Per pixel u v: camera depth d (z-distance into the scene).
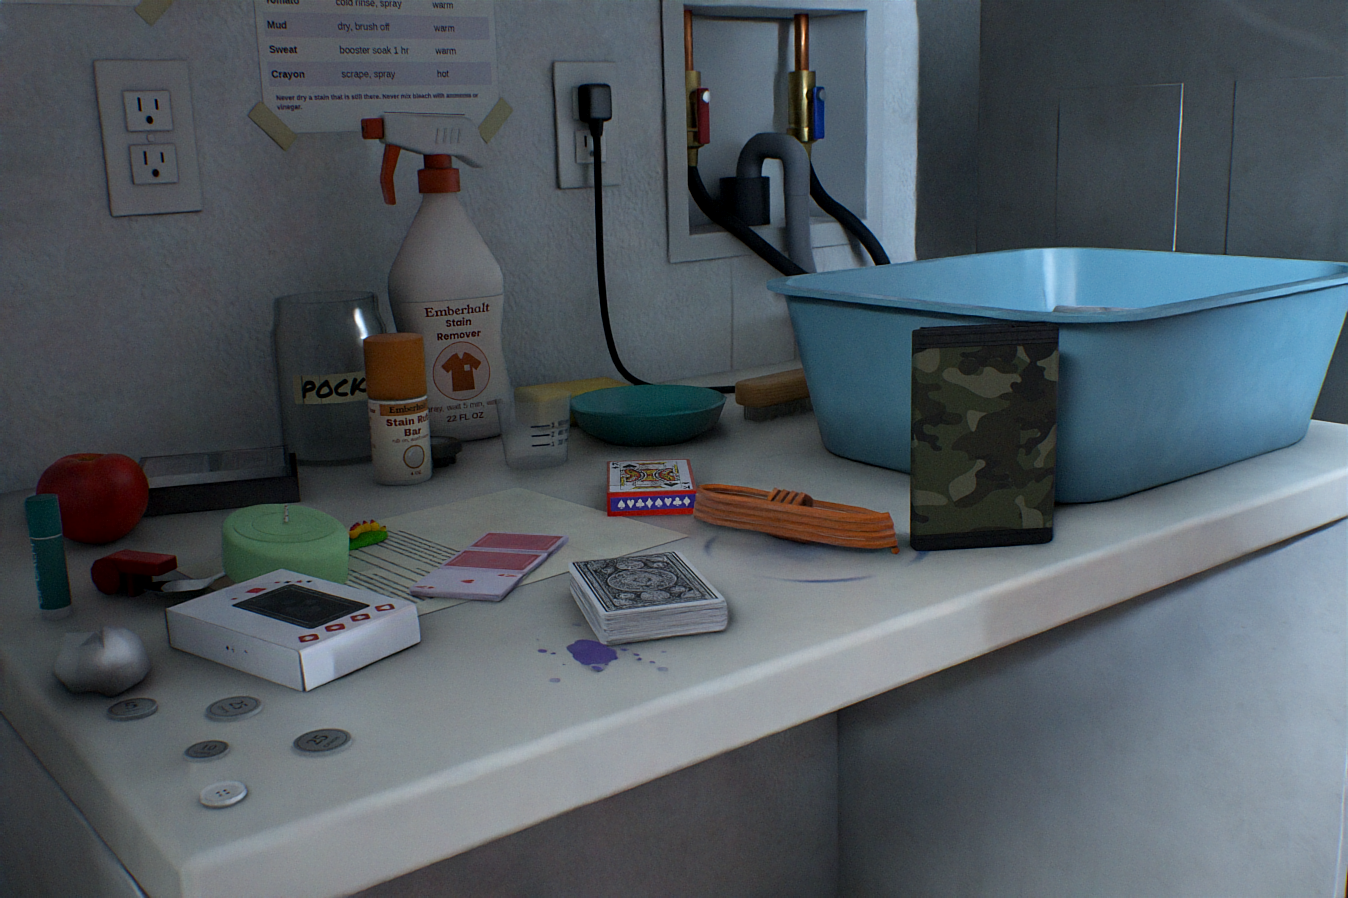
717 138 1.511
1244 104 1.185
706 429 1.111
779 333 1.481
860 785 1.621
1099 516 0.881
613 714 0.608
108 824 0.569
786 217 1.430
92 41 1.018
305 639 0.649
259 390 1.138
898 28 1.517
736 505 0.849
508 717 0.607
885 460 1.007
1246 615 1.194
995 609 0.756
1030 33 1.344
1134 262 1.201
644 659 0.668
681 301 1.393
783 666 0.663
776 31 1.537
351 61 1.141
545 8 1.245
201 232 1.089
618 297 1.344
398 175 1.183
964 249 1.640
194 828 0.518
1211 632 1.223
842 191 1.550
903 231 1.572
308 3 1.111
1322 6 1.121
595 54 1.285
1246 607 1.192
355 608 0.687
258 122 1.102
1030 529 0.824
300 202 1.134
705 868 1.540
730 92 1.511
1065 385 0.868
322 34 1.122
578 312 1.319
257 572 0.765
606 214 1.320
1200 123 1.220
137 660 0.649
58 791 0.637
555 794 0.590
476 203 1.233
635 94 1.319
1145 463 0.917
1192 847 1.274
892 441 0.994
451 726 0.599
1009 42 1.365
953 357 0.796
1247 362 0.956
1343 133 1.123
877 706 1.576
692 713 0.631
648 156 1.340
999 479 0.815
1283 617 1.167
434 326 1.113
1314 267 1.078
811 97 1.495
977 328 0.805
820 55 1.544
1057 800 1.391
